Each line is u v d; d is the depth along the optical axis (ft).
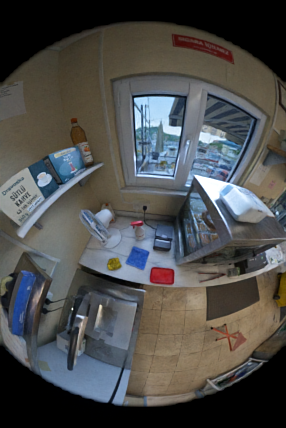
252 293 1.861
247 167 0.975
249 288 2.175
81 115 0.794
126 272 1.707
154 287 3.459
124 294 1.412
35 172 0.450
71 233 1.630
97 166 1.340
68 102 0.532
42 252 0.899
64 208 1.406
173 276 1.580
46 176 0.583
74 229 1.722
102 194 2.335
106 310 1.065
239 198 0.554
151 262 1.867
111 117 0.883
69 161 0.833
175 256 1.937
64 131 0.900
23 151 0.400
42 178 0.543
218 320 1.688
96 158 1.496
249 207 0.448
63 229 1.407
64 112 0.664
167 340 1.539
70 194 1.515
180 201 2.066
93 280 1.565
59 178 0.772
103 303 1.084
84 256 1.906
